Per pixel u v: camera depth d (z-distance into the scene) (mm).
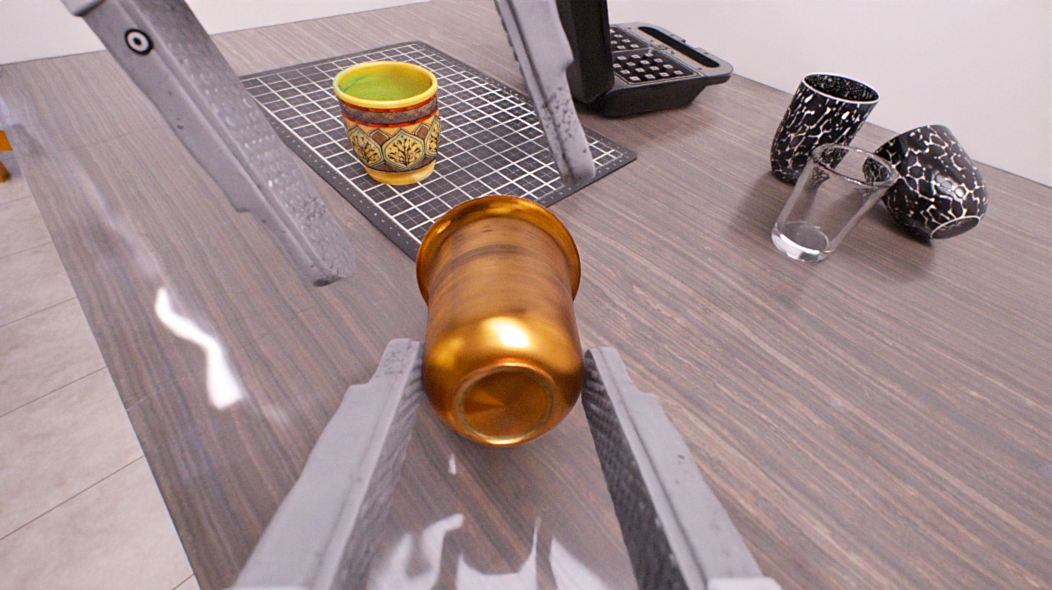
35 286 1233
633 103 558
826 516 250
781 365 320
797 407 297
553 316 145
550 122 135
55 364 1077
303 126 494
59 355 1094
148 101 509
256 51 630
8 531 840
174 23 128
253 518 227
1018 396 317
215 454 247
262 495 235
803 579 227
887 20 561
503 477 250
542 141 513
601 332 328
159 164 428
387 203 411
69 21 557
